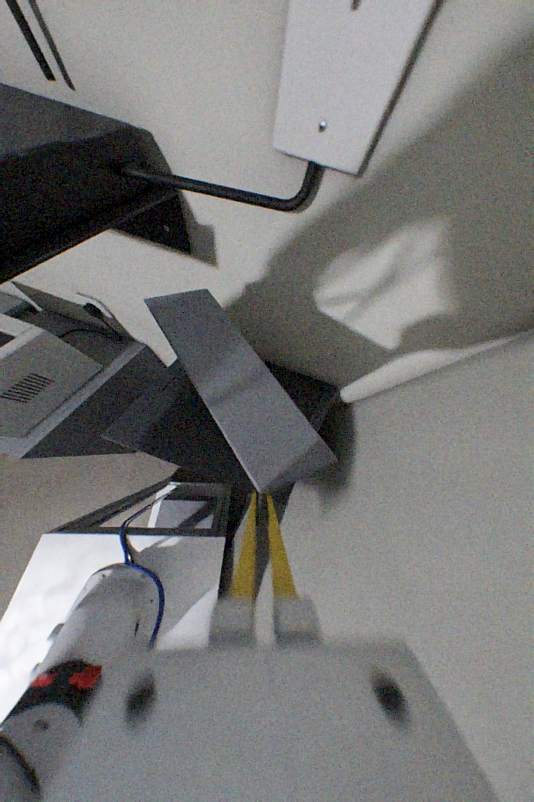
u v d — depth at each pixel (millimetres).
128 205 211
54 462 1170
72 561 407
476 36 113
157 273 384
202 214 254
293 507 590
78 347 741
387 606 224
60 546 414
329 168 179
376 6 107
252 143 181
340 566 313
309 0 112
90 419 735
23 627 362
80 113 178
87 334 769
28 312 813
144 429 452
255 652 52
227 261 306
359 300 292
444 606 182
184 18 137
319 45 122
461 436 257
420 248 211
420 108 138
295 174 190
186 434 459
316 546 394
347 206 199
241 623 64
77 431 711
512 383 238
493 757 124
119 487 1156
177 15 137
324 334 385
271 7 124
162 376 512
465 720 140
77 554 412
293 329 402
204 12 132
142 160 205
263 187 208
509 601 152
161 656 52
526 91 122
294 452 163
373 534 292
